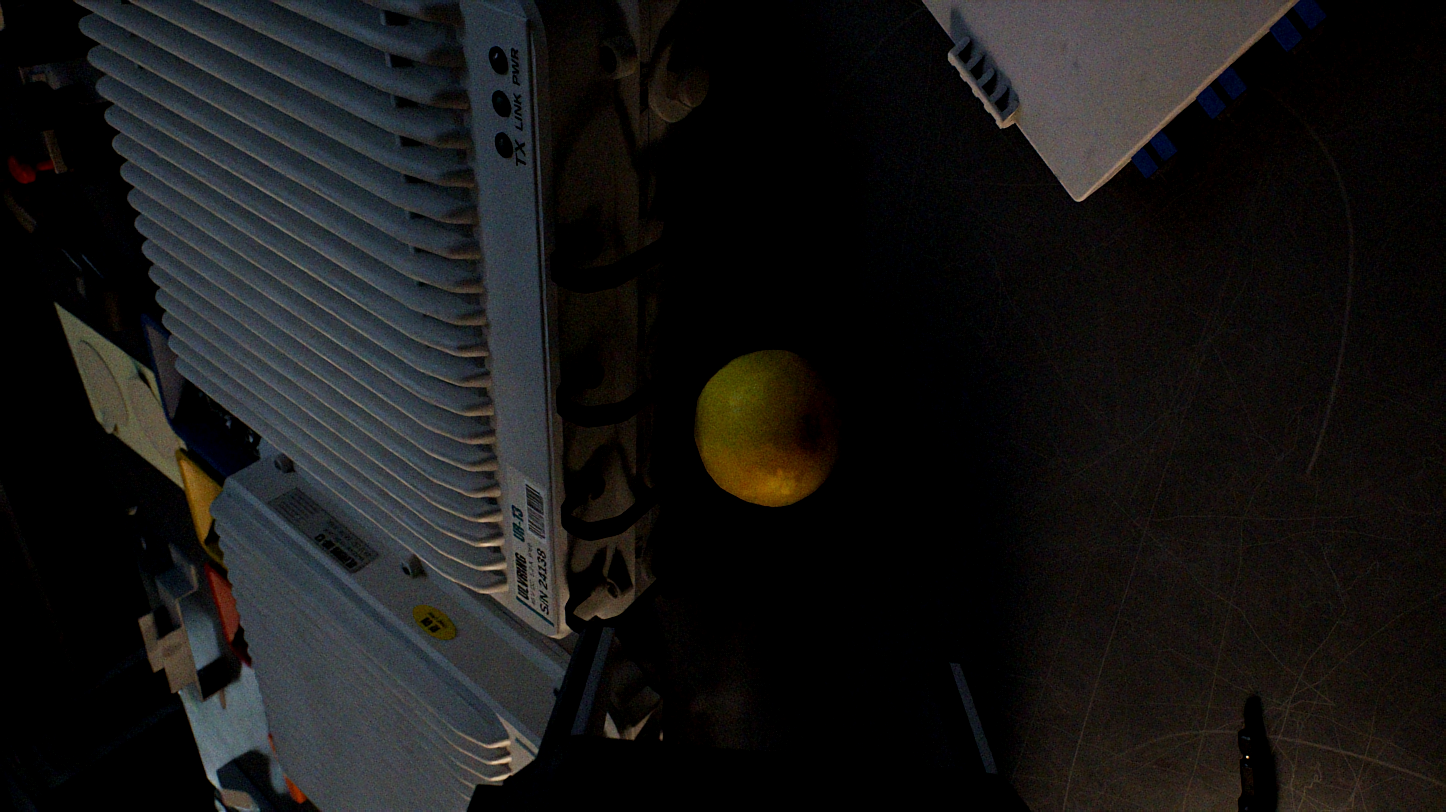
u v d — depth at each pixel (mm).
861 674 491
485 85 349
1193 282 318
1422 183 271
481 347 414
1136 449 354
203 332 544
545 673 574
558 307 382
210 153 458
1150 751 404
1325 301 297
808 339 424
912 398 404
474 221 384
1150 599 375
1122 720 406
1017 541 401
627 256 394
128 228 804
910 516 430
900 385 405
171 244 526
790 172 395
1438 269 277
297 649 667
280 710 743
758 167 403
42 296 3033
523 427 421
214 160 457
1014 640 423
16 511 3231
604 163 371
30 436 3171
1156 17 270
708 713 586
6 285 2941
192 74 449
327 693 662
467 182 375
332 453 521
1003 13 294
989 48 301
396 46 350
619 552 480
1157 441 348
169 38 441
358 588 604
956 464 404
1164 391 339
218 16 426
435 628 587
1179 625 372
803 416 386
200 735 1346
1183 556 360
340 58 370
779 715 545
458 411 428
